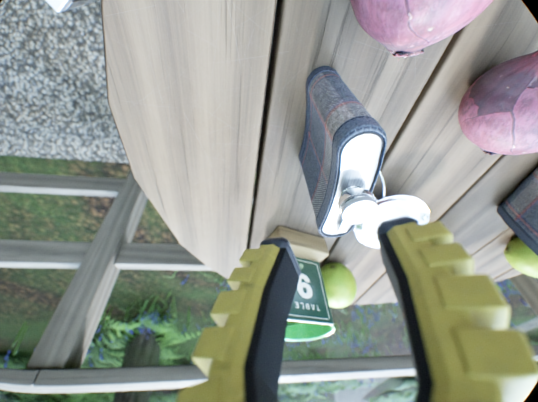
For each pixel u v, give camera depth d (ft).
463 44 0.572
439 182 0.909
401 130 0.751
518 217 0.922
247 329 0.228
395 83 0.630
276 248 0.321
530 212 0.877
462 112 0.608
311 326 1.202
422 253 0.220
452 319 0.166
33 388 1.834
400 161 0.824
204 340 0.231
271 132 0.716
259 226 1.043
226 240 1.106
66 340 2.047
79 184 3.441
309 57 0.575
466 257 0.200
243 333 0.224
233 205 0.938
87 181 3.502
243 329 0.228
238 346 0.214
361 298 1.735
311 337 1.177
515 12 0.524
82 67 3.157
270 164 0.803
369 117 0.398
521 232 0.911
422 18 0.357
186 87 0.609
